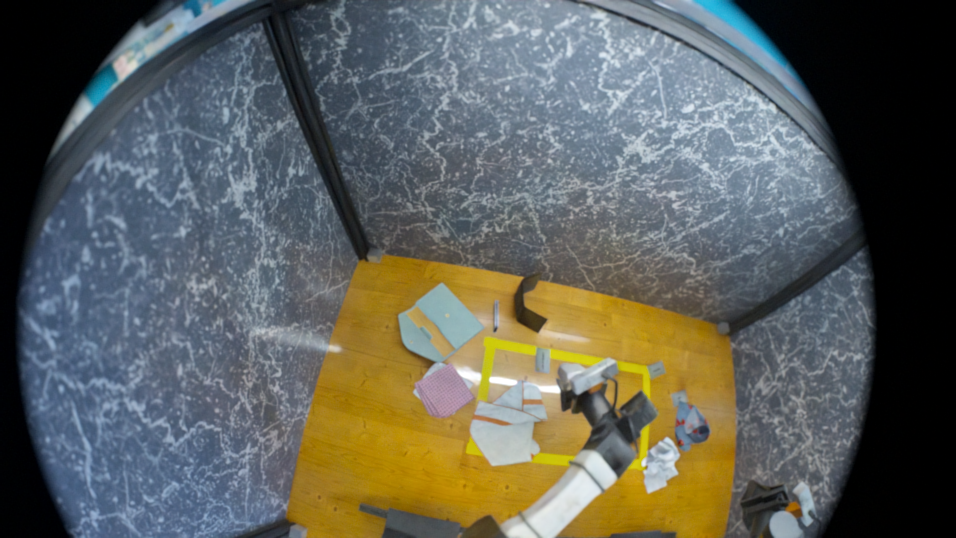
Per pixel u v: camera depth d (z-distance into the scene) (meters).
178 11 1.030
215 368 0.421
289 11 0.269
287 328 0.645
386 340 0.886
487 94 0.424
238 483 0.484
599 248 0.734
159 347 0.294
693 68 0.238
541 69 0.353
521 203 0.664
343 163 0.638
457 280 0.959
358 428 0.787
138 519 0.213
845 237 0.252
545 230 0.730
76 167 0.096
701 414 0.748
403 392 0.826
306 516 0.684
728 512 0.601
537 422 0.785
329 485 0.723
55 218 0.099
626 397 0.799
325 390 0.829
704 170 0.400
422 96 0.449
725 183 0.397
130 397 0.240
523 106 0.431
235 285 0.448
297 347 0.703
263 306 0.542
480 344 0.876
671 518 0.635
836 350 0.318
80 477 0.132
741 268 0.581
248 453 0.525
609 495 0.690
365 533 0.672
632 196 0.541
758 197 0.373
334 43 0.346
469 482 0.728
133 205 0.207
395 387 0.832
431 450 0.764
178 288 0.319
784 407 0.505
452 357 0.863
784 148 0.241
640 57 0.269
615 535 0.619
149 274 0.260
